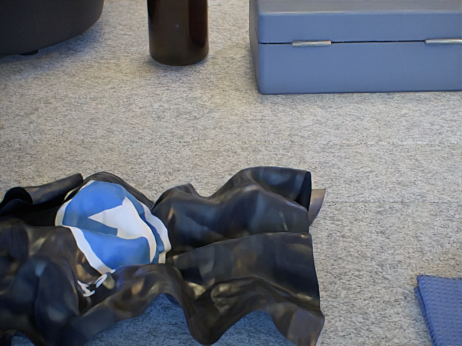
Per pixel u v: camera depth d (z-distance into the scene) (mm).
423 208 1002
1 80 1268
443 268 912
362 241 950
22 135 1136
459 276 901
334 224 976
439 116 1183
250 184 925
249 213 925
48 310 808
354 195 1024
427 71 1229
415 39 1211
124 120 1170
